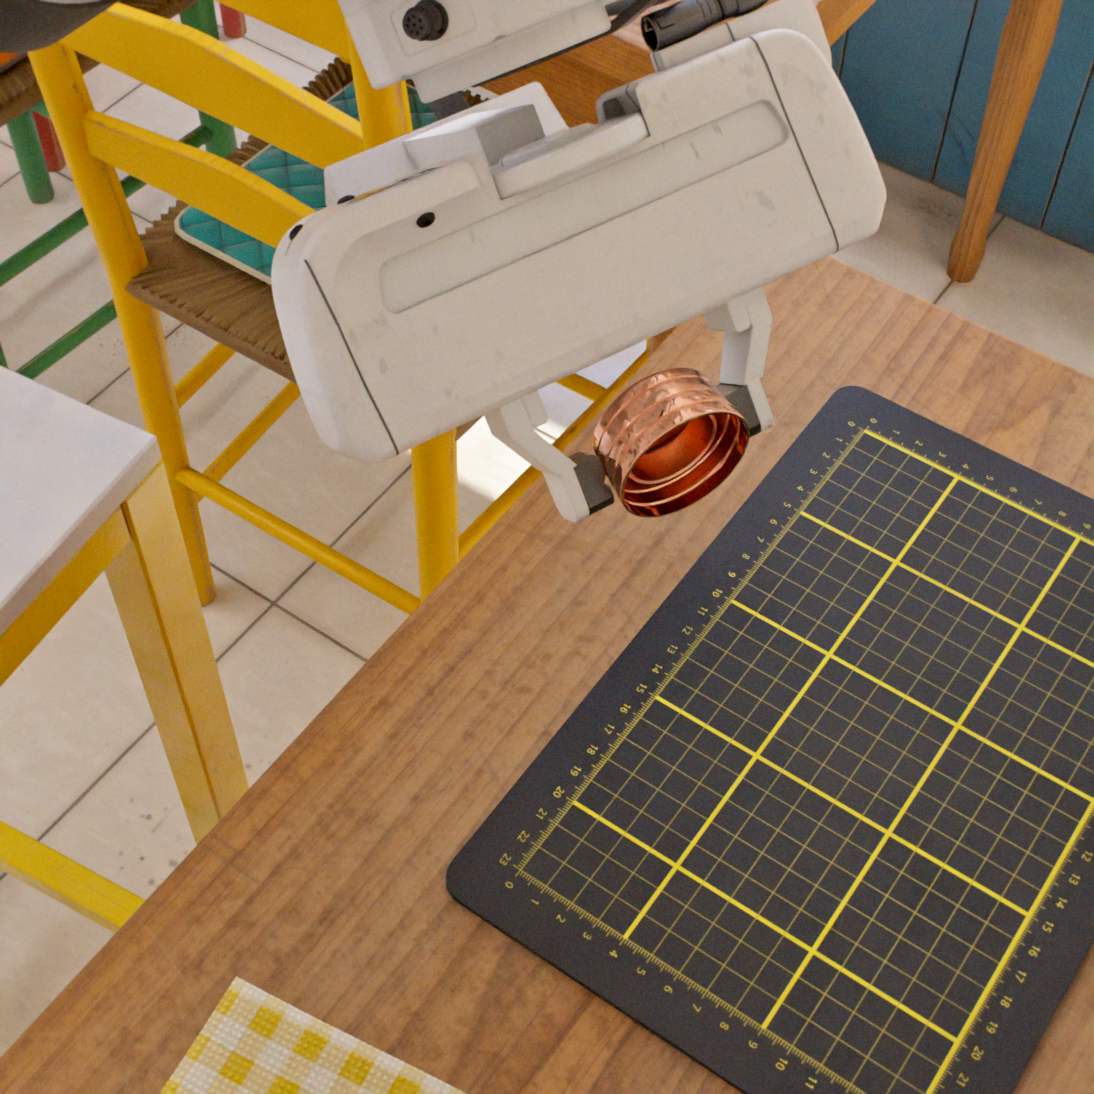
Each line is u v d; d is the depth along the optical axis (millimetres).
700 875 531
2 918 1487
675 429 559
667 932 519
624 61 1060
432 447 1247
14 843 1306
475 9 468
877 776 554
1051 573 607
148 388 1447
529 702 573
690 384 525
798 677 578
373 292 491
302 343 493
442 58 475
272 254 1335
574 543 615
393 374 497
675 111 515
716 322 553
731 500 629
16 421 755
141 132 1190
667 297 523
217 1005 506
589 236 512
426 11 464
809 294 697
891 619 593
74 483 733
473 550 613
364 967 514
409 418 500
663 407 518
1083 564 609
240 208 1170
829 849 538
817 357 675
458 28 470
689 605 596
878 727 566
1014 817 546
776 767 556
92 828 1543
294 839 540
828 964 514
